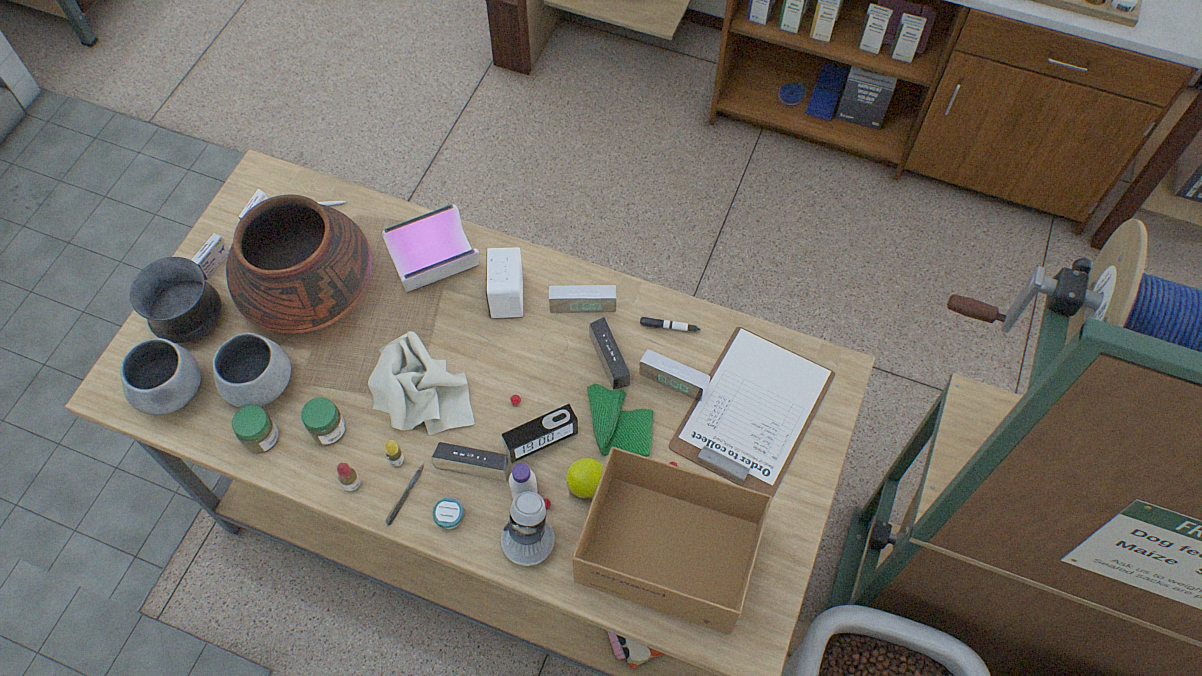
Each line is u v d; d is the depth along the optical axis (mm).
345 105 3572
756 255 3256
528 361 2100
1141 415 1338
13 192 3385
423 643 2662
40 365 3065
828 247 3271
